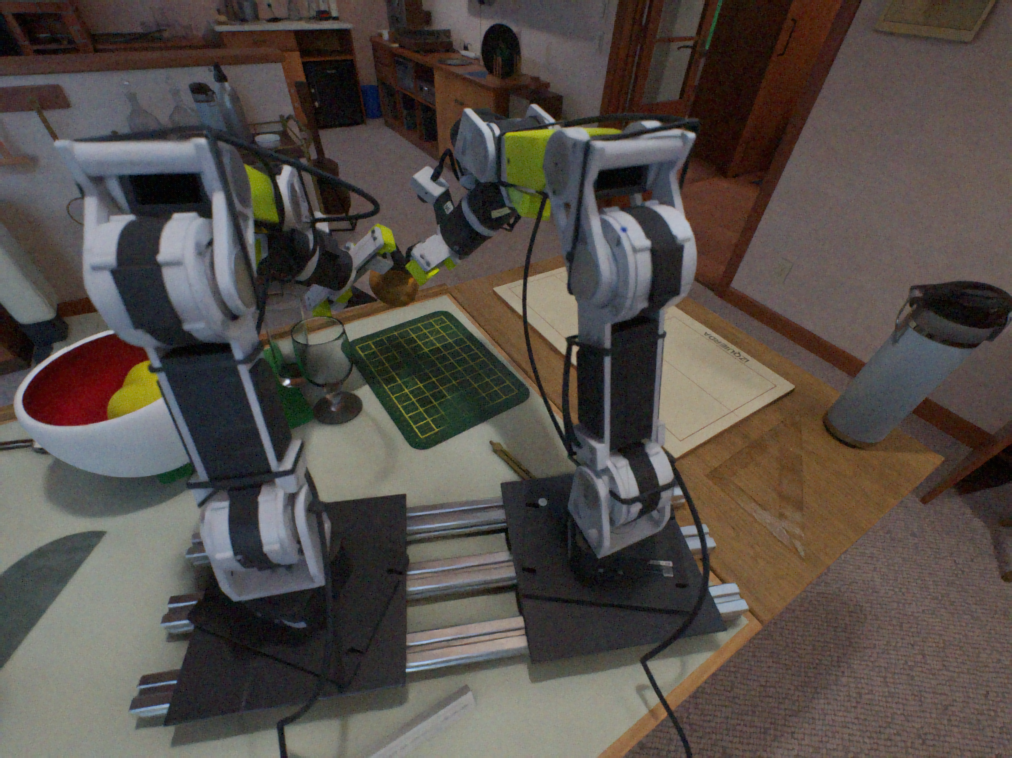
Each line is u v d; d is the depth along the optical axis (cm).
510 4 328.1
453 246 54.2
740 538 55.8
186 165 26.3
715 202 370.9
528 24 319.8
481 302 91.3
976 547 154.5
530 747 40.3
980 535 157.9
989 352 172.8
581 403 38.3
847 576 145.3
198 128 25.7
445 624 47.4
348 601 44.1
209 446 32.3
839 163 192.1
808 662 126.8
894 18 160.0
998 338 169.2
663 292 29.2
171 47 377.2
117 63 179.9
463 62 353.8
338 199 290.2
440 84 353.5
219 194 27.5
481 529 54.3
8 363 194.2
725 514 58.2
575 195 29.4
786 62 358.1
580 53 289.5
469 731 40.9
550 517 51.5
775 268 231.1
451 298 92.3
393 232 308.9
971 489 172.0
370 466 61.4
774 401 73.1
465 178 49.8
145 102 192.7
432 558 52.5
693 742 112.7
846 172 191.2
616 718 42.1
